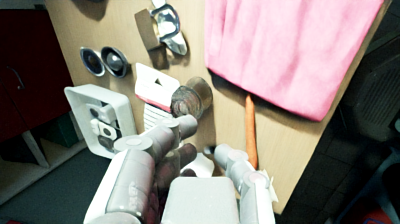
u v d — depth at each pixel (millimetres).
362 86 937
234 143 425
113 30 326
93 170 1437
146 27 299
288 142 403
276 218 2050
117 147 84
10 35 929
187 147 146
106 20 319
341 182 1633
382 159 1438
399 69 869
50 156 1364
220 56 307
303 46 280
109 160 1545
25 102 1056
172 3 291
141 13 293
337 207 1814
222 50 302
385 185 1488
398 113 975
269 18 266
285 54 290
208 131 417
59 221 1132
